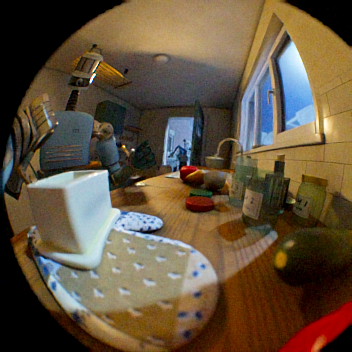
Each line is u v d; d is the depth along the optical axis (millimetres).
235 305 67
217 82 1553
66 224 53
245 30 424
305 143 284
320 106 197
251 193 197
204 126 2724
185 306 56
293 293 66
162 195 339
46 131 51
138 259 92
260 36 383
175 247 121
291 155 385
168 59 970
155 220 173
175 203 290
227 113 2651
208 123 2744
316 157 248
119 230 131
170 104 2547
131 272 75
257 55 596
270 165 578
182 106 2687
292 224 211
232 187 306
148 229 157
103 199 122
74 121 264
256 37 455
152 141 2939
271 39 344
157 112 2769
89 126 341
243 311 60
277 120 642
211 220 223
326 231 64
